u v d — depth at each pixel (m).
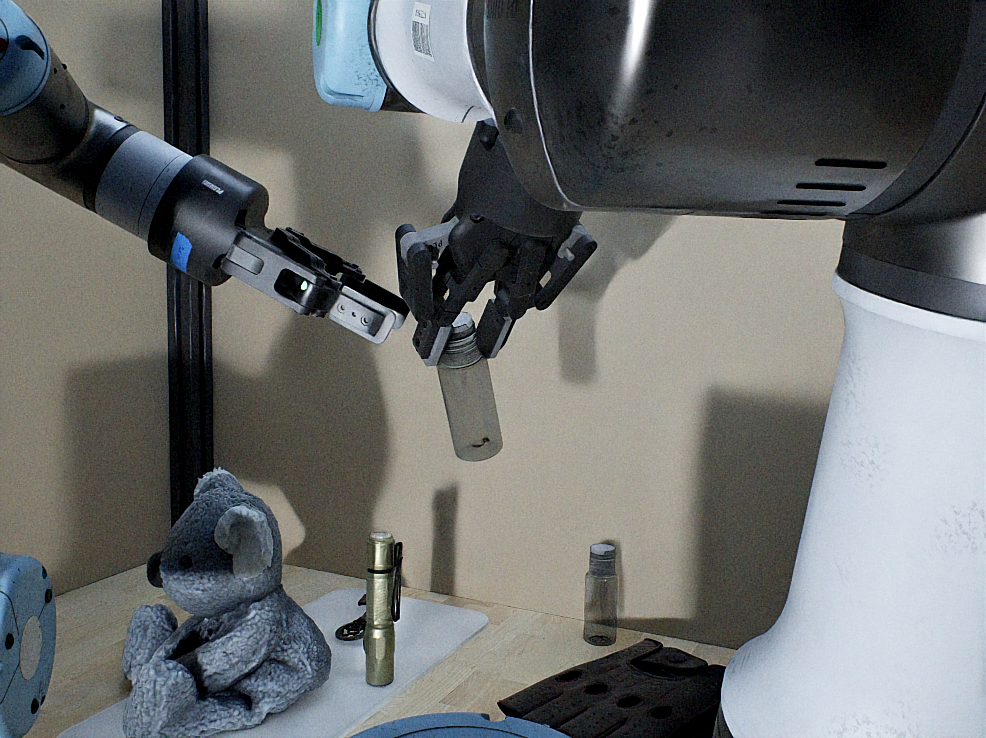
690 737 0.754
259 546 0.756
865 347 0.227
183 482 1.237
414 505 1.123
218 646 0.776
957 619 0.222
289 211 1.162
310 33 1.126
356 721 0.796
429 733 0.275
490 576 1.088
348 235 1.129
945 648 0.225
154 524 1.216
